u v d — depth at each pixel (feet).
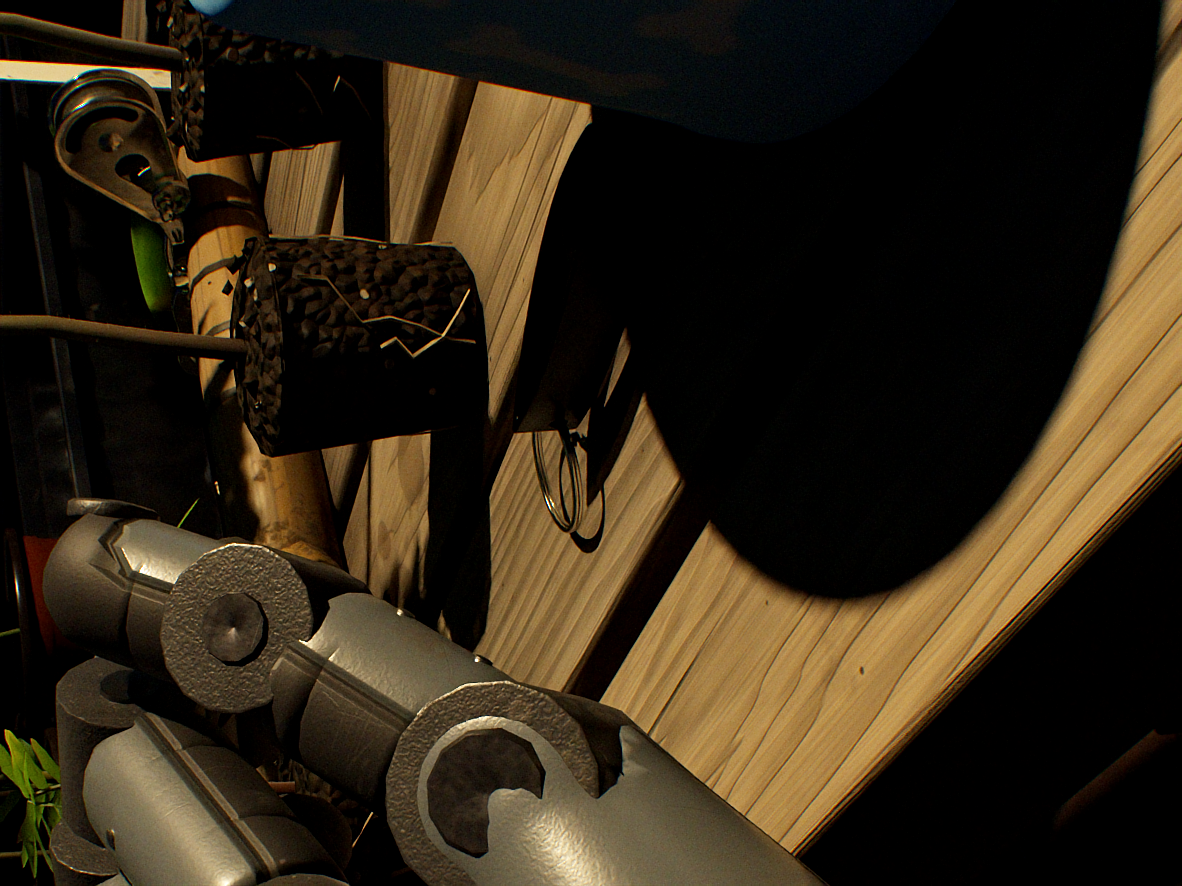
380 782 0.663
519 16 0.802
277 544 1.911
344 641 0.672
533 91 0.919
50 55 2.934
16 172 3.208
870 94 0.837
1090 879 5.448
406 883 1.421
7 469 14.607
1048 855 5.684
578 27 0.807
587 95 0.901
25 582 2.817
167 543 0.716
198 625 0.694
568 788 0.622
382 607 0.688
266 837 0.678
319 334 1.394
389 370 1.417
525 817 0.623
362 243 1.450
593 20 0.800
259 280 1.408
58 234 2.759
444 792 0.637
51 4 21.309
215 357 1.455
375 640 0.671
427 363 1.423
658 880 0.599
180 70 1.632
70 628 0.729
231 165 2.181
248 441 1.977
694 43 0.811
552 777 0.624
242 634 0.684
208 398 2.041
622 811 0.616
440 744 0.643
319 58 1.602
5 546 2.981
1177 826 5.051
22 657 2.804
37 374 3.665
